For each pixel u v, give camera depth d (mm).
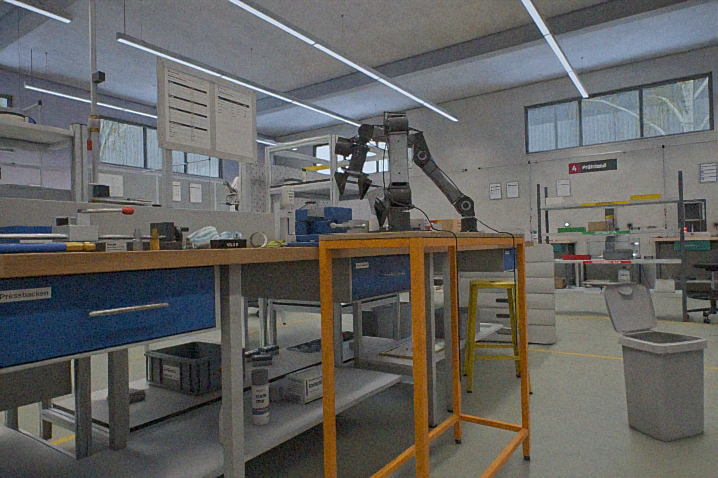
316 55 7480
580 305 6381
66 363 1598
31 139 1622
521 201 9191
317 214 1530
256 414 1769
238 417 1254
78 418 1588
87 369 1607
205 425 1778
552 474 1779
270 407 1961
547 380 2981
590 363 3367
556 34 6281
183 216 1882
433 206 10261
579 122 8672
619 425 2232
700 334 4279
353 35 6802
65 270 853
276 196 3555
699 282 7146
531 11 5016
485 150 9596
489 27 6655
